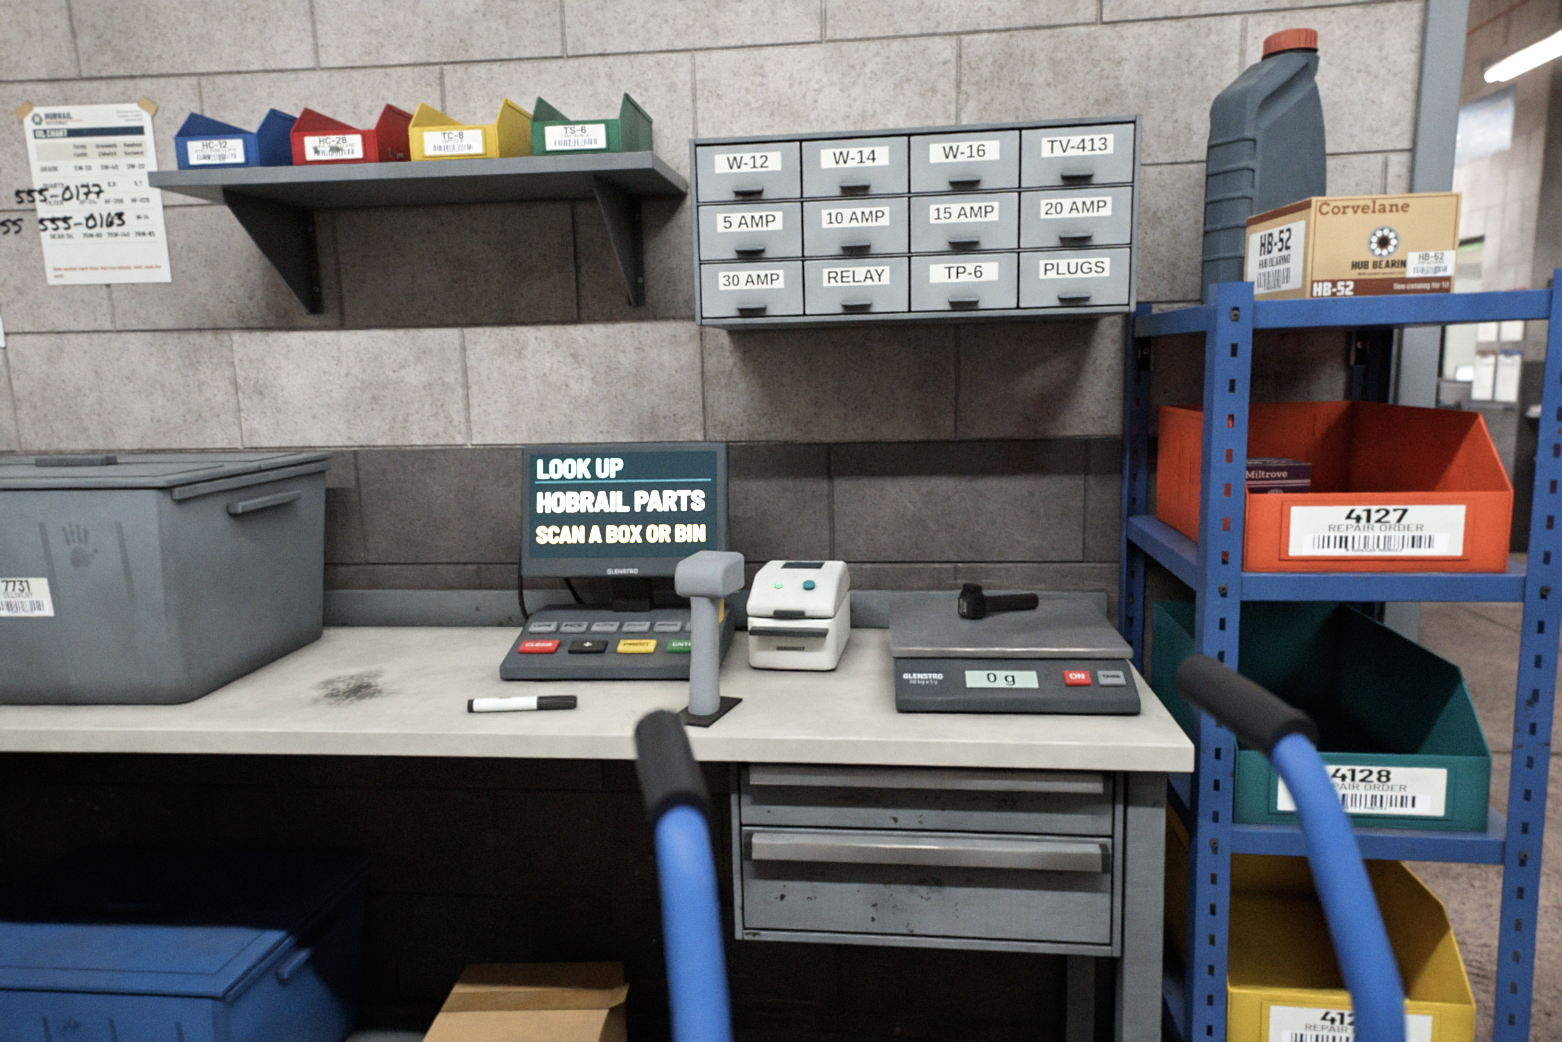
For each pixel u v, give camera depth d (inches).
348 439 67.63
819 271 53.27
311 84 64.34
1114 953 47.70
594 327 64.65
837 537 64.98
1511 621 198.32
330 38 63.77
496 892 71.51
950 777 46.42
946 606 59.17
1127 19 58.54
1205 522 45.18
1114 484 62.59
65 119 66.43
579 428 65.76
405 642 64.21
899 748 45.89
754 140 52.62
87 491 50.89
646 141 60.33
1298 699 61.73
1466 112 280.21
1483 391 271.42
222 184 56.67
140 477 51.51
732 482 65.21
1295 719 22.88
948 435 63.19
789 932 49.46
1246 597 45.18
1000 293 52.42
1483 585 44.02
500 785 70.27
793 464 64.59
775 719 48.69
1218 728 46.08
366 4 63.21
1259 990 54.21
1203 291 55.05
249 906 64.46
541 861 70.83
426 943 72.73
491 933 72.04
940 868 48.02
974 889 47.99
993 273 52.30
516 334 65.29
